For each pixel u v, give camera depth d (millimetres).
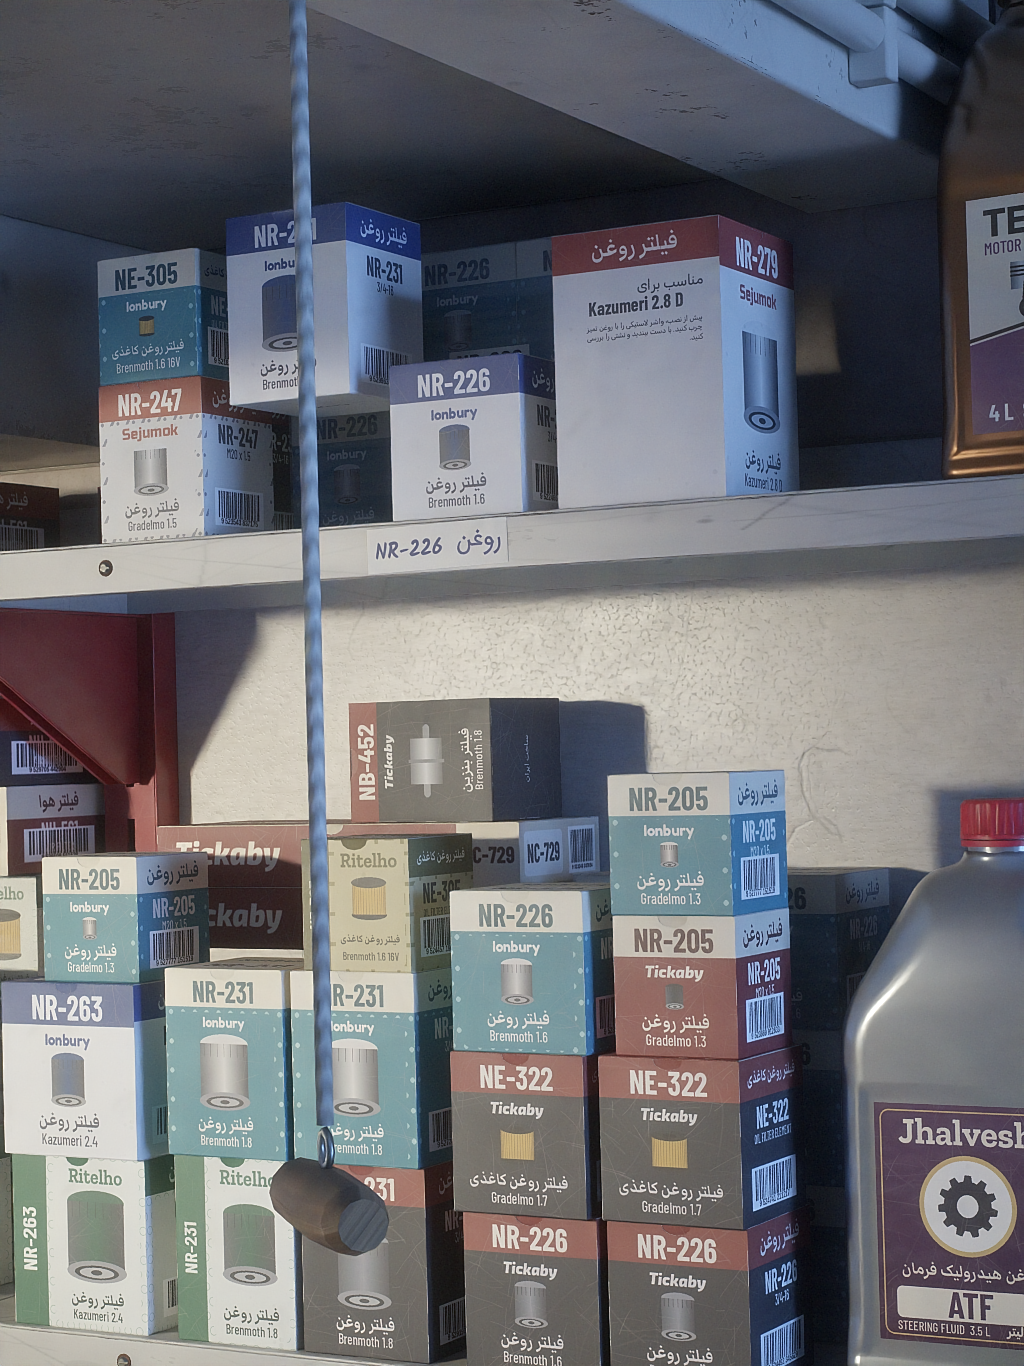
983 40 1418
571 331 1457
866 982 1432
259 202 1702
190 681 1855
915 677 1597
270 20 1281
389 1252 1511
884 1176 1417
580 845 1668
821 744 1626
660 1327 1428
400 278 1577
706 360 1417
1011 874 1416
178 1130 1574
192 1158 1576
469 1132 1475
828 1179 1524
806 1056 1531
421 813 1649
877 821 1608
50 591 1623
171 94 1419
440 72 1388
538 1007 1455
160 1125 1608
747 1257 1404
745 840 1419
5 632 1724
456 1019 1480
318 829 745
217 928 1707
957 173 1406
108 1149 1597
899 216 1604
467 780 1629
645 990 1429
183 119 1475
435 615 1759
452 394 1493
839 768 1620
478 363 1485
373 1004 1510
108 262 1610
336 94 1428
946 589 1588
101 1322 1608
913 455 1599
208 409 1585
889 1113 1415
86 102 1431
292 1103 1545
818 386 1628
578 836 1666
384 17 1169
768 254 1471
